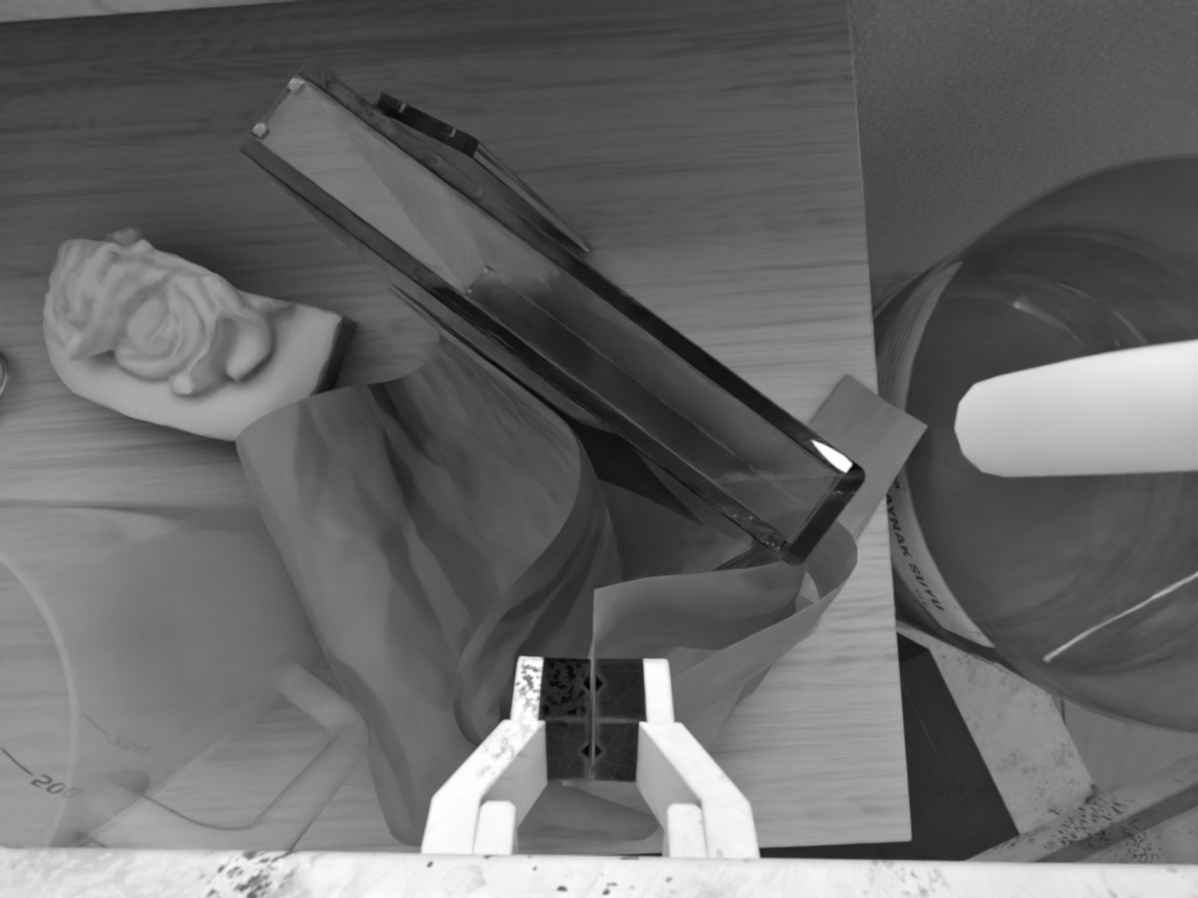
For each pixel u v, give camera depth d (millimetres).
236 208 347
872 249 858
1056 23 433
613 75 346
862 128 553
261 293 345
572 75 346
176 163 349
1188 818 360
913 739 864
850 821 328
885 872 108
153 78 351
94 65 352
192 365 302
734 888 105
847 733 330
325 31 350
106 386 313
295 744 335
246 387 313
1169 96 530
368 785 334
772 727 331
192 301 295
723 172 342
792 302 339
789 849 862
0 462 345
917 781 862
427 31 349
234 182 348
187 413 311
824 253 340
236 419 311
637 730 141
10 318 348
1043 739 959
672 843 118
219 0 221
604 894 104
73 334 297
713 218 342
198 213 348
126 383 314
